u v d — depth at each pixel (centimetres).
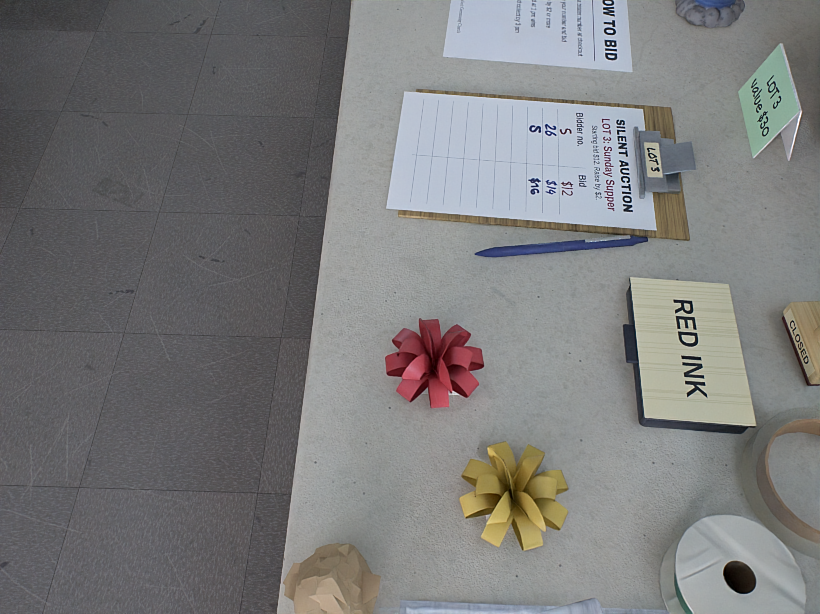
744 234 55.9
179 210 152.7
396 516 43.6
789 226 56.4
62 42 183.0
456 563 42.1
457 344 48.0
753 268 54.1
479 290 52.8
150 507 117.8
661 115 62.8
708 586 38.5
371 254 54.5
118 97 171.9
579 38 68.9
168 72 177.0
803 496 44.5
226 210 152.8
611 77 65.9
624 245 54.7
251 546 114.5
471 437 46.5
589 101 63.7
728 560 39.3
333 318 51.4
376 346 50.1
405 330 48.8
